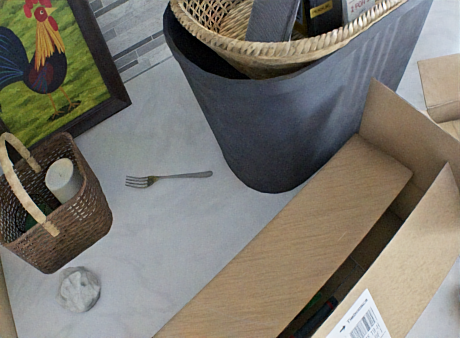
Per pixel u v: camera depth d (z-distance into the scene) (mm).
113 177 803
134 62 930
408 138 519
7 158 540
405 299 436
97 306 654
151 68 970
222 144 648
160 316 628
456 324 530
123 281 673
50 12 695
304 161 640
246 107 482
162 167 794
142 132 856
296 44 405
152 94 917
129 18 840
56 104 818
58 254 674
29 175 715
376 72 590
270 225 556
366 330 412
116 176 803
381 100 528
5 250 749
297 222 547
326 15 493
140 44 903
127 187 782
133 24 856
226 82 445
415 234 440
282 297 486
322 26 501
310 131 564
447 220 464
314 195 567
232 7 630
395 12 478
